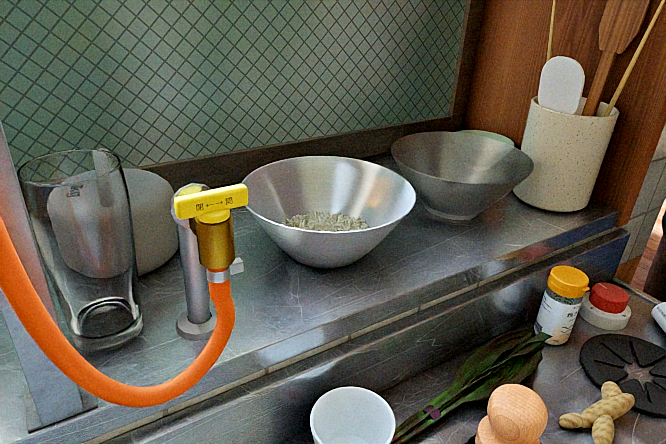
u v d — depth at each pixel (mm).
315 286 560
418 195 711
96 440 419
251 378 488
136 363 447
